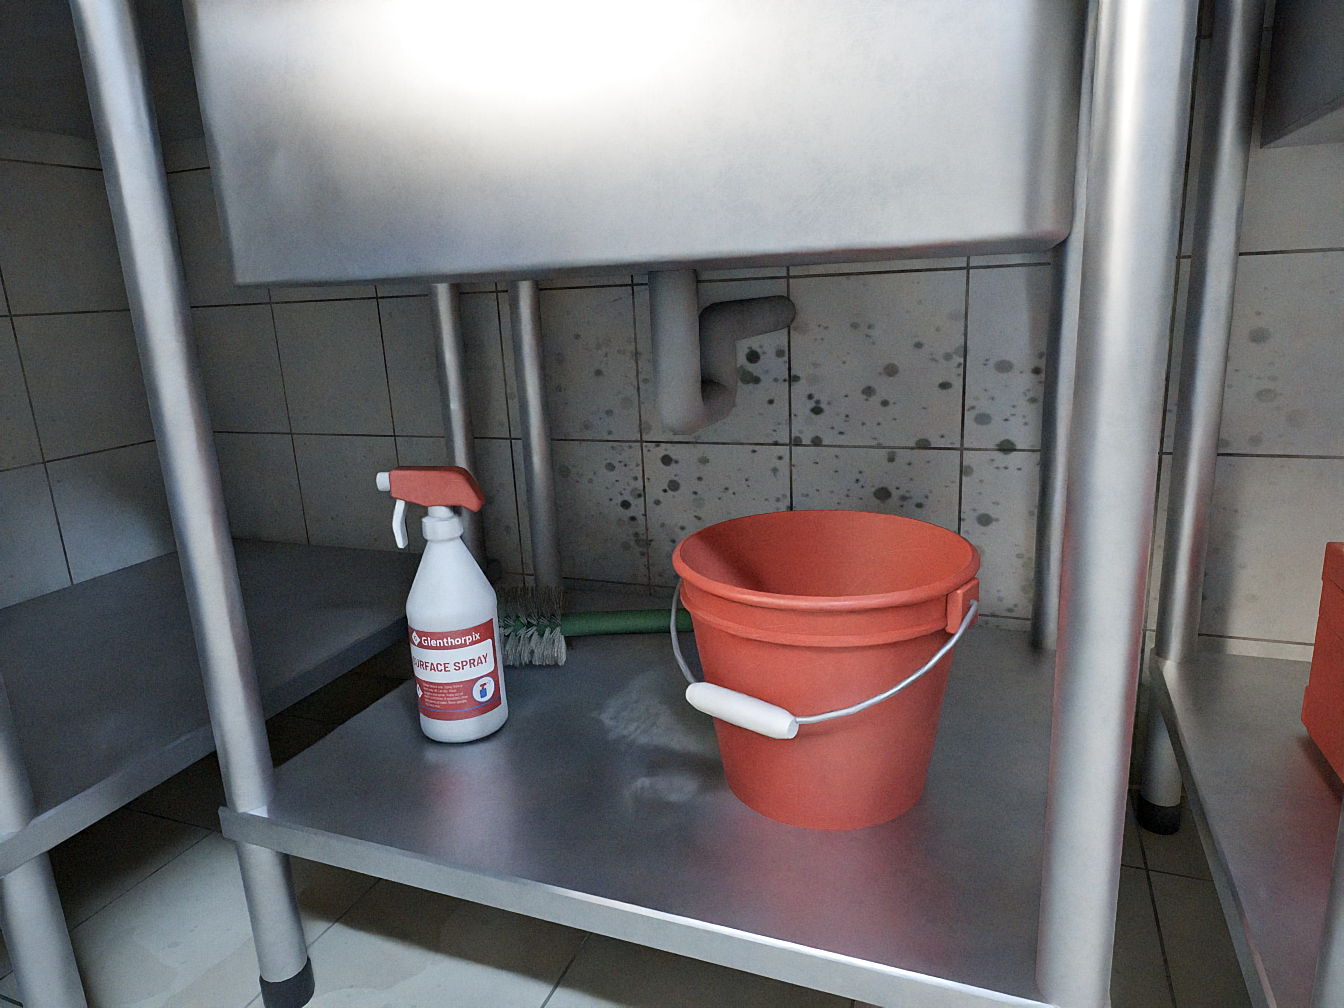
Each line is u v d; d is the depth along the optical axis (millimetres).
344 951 815
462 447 1138
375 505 1323
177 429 623
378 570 1204
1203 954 762
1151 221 370
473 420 1219
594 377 1132
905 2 418
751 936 540
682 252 490
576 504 1190
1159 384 391
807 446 1049
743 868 601
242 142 584
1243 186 767
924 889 572
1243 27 734
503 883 606
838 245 459
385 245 562
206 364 1381
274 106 567
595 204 502
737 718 601
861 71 433
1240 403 873
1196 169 839
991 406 961
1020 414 951
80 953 830
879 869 593
